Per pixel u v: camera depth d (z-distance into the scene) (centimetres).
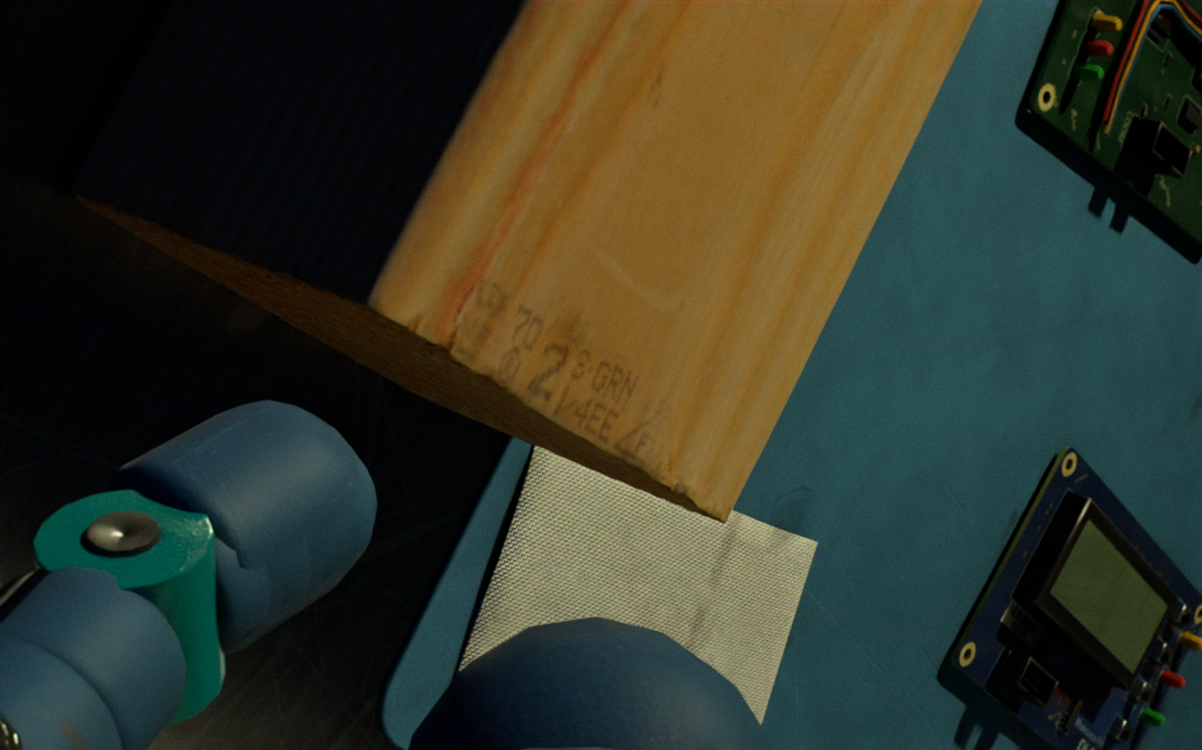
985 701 52.6
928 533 48.7
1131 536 55.1
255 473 14.4
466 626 38.7
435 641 38.2
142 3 30.6
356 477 15.1
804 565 45.5
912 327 46.1
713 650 44.0
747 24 27.5
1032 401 50.5
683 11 26.6
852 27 29.2
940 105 44.8
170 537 13.7
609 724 7.7
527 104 25.0
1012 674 51.4
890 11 29.7
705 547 42.9
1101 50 47.1
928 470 48.0
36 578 13.1
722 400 29.3
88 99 30.4
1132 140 49.7
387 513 36.8
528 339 26.2
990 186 46.9
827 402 44.6
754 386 29.7
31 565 31.8
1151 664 58.0
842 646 47.4
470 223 24.9
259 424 14.8
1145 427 54.8
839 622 47.1
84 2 29.9
